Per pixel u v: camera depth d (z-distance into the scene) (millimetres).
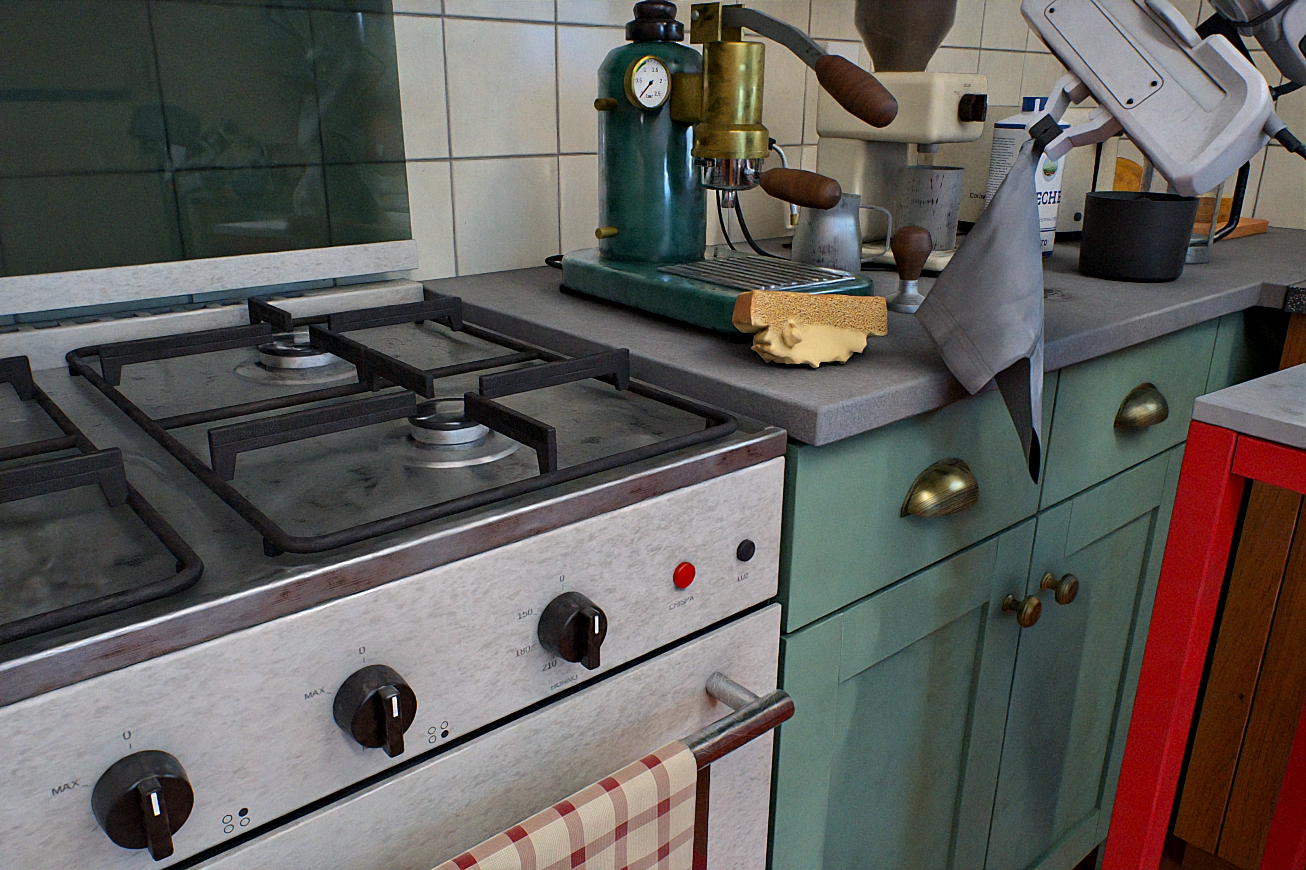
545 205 1237
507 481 634
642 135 980
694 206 1020
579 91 1226
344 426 643
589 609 593
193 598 469
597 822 583
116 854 468
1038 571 1040
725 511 691
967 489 848
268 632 489
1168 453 1192
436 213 1143
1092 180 1468
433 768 572
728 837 787
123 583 499
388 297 1066
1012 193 717
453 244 1168
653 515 645
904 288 1006
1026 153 713
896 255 995
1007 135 1298
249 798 506
